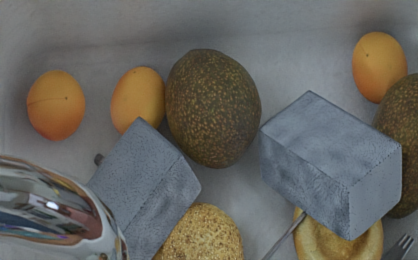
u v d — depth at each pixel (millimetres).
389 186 743
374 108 835
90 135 827
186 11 789
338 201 724
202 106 752
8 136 810
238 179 817
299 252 770
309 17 812
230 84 754
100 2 768
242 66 780
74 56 831
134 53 833
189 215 770
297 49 843
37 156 822
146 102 788
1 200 286
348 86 840
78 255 314
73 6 770
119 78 839
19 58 807
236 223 807
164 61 840
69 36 808
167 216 759
